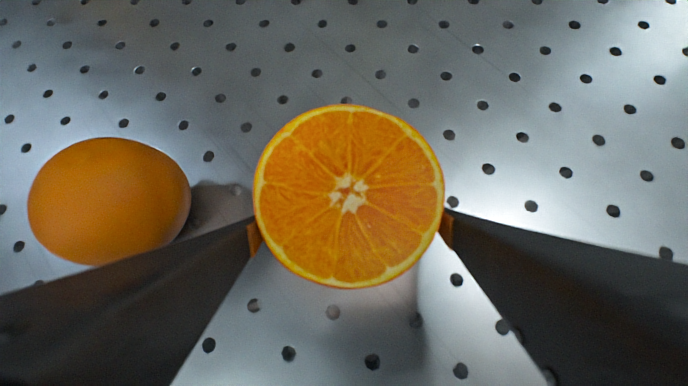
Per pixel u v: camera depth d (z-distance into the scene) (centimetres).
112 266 6.0
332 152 10.4
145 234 9.9
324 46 15.7
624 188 12.5
